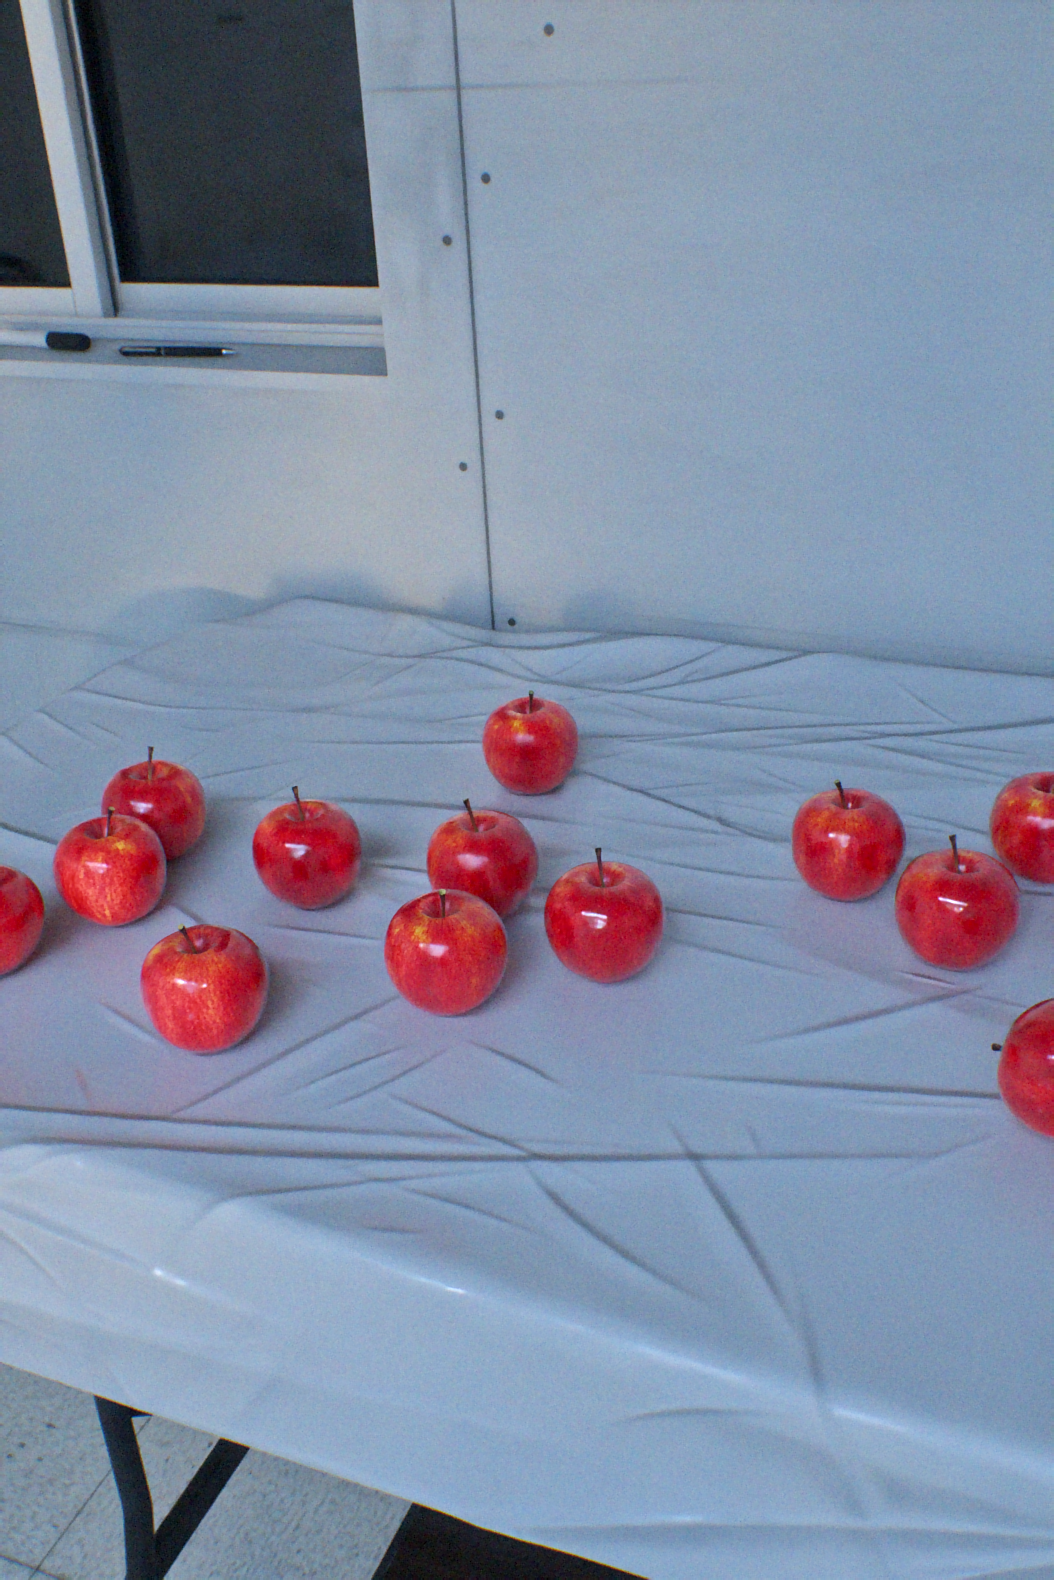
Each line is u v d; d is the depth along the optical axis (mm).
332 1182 797
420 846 1124
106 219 1636
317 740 1292
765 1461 688
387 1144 833
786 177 1209
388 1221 763
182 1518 1228
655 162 1242
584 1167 809
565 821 1146
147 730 1326
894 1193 783
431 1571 944
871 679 1322
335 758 1261
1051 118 1121
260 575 1578
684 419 1330
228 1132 843
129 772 1104
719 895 1043
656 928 932
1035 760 1192
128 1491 1133
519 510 1431
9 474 1644
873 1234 758
